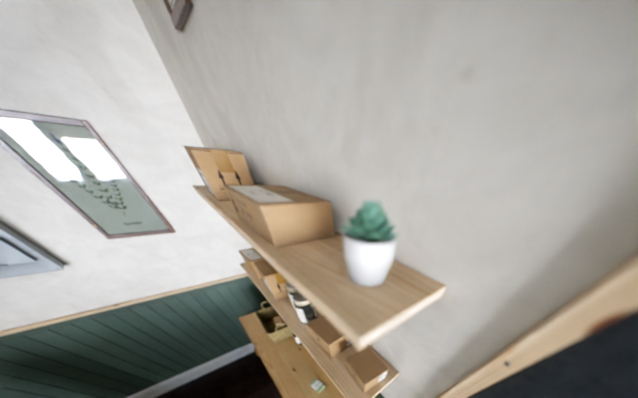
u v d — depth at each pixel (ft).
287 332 3.637
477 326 0.887
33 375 3.499
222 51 1.306
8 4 1.811
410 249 0.953
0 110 2.036
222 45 1.270
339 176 1.069
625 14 0.326
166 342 4.712
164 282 3.953
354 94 0.760
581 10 0.352
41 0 1.883
